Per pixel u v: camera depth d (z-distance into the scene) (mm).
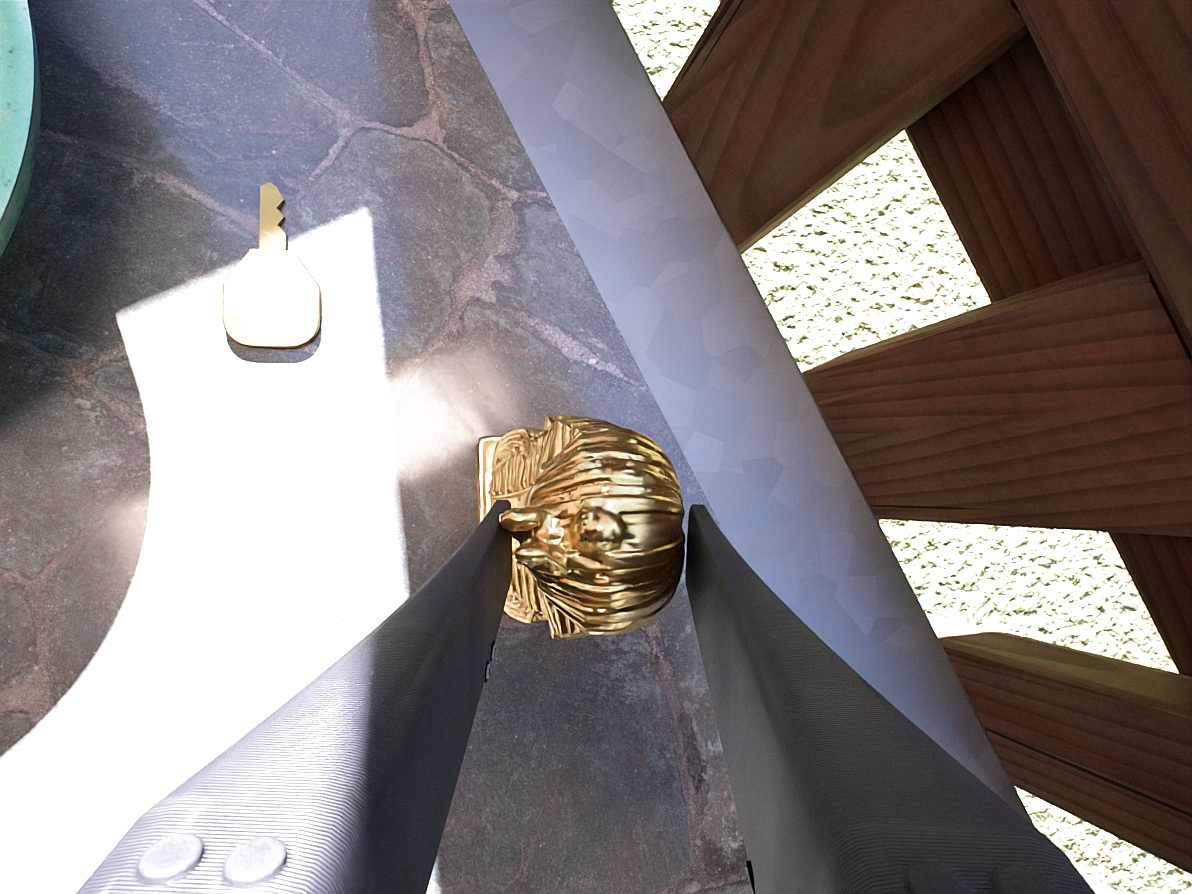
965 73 182
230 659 203
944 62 180
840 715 77
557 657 221
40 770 192
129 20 211
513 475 178
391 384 217
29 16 159
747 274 246
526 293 227
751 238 298
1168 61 134
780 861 74
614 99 242
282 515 209
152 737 198
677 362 239
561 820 217
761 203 275
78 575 197
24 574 195
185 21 214
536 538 133
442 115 227
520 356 226
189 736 200
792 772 72
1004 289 222
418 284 221
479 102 229
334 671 84
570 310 230
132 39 211
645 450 143
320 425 213
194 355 207
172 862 55
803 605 241
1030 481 220
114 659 197
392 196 222
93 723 195
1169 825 236
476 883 211
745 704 93
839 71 211
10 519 195
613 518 130
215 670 202
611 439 140
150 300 206
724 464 240
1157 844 246
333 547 211
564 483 135
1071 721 256
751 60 242
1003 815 62
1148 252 154
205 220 211
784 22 221
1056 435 203
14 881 189
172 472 204
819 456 246
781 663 88
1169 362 165
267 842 57
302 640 207
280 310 210
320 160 218
